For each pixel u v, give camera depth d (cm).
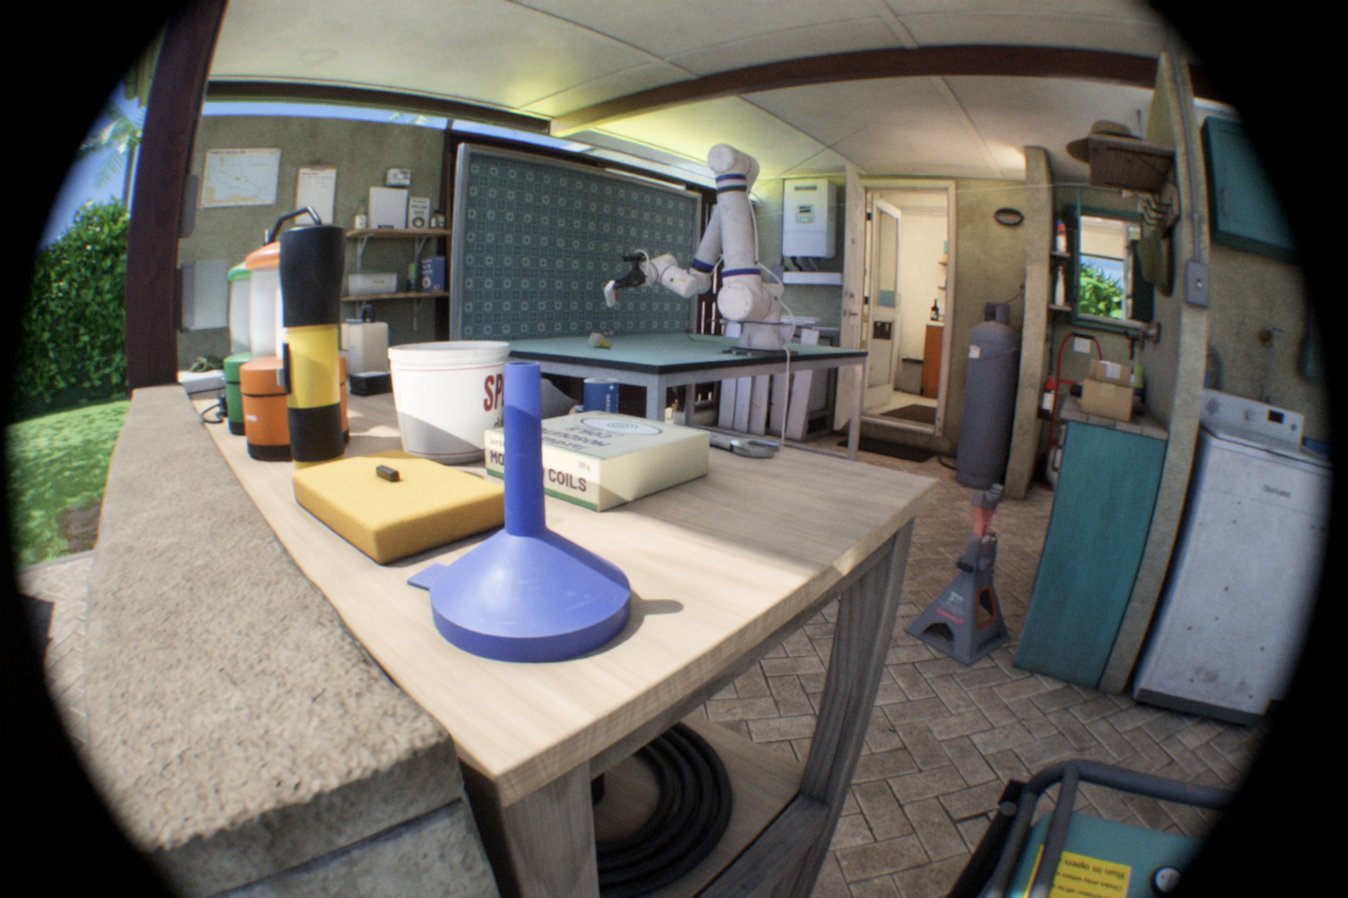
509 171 271.7
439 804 13.4
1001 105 240.8
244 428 54.7
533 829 18.9
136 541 20.6
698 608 26.7
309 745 11.8
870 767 128.5
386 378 84.1
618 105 312.0
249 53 168.2
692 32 216.7
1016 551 262.3
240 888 8.3
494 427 49.9
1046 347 352.8
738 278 228.6
